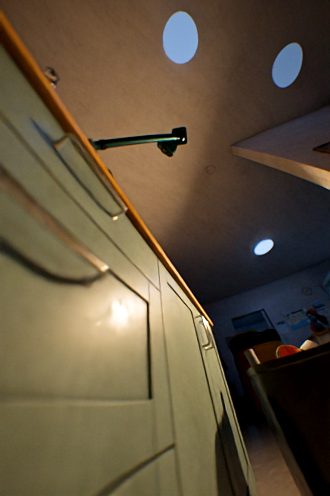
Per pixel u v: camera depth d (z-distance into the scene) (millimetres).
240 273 3935
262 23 1165
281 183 2356
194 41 1182
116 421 131
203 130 1795
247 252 3412
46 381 101
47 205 167
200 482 202
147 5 1054
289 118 1727
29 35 1087
